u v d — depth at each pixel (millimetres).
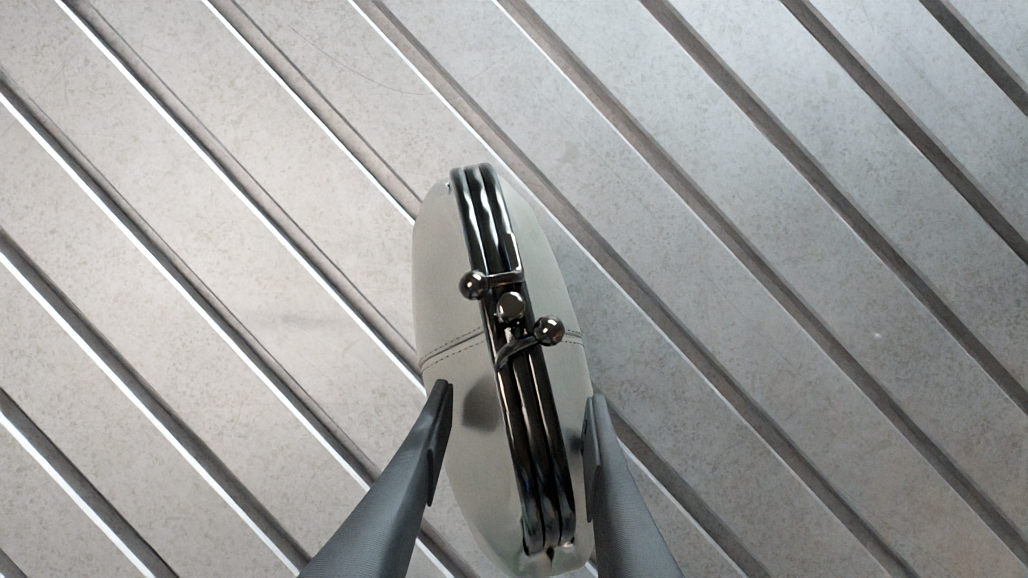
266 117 247
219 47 247
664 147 250
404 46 260
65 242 244
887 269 251
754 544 248
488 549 140
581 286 248
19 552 242
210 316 247
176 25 247
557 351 140
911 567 249
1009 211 252
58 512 242
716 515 248
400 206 252
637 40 250
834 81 252
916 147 264
